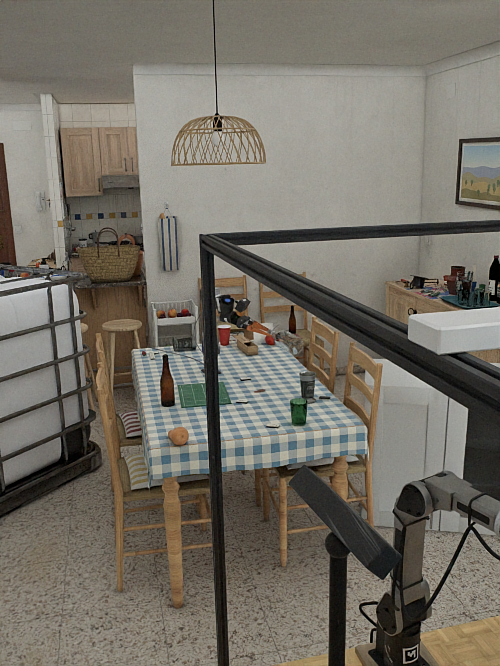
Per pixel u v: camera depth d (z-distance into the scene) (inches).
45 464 141.34
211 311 41.88
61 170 266.95
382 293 212.91
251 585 108.22
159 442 94.82
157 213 190.91
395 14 127.96
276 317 206.91
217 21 130.56
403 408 116.55
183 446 93.73
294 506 110.61
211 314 41.96
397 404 116.53
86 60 171.71
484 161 171.22
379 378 107.63
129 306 203.34
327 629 97.33
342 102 194.77
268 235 41.57
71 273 146.92
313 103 192.97
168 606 103.44
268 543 120.29
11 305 129.16
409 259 212.06
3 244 283.54
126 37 143.71
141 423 111.39
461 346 13.86
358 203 203.61
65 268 202.28
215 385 43.13
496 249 169.62
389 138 200.66
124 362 207.37
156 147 186.30
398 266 211.81
